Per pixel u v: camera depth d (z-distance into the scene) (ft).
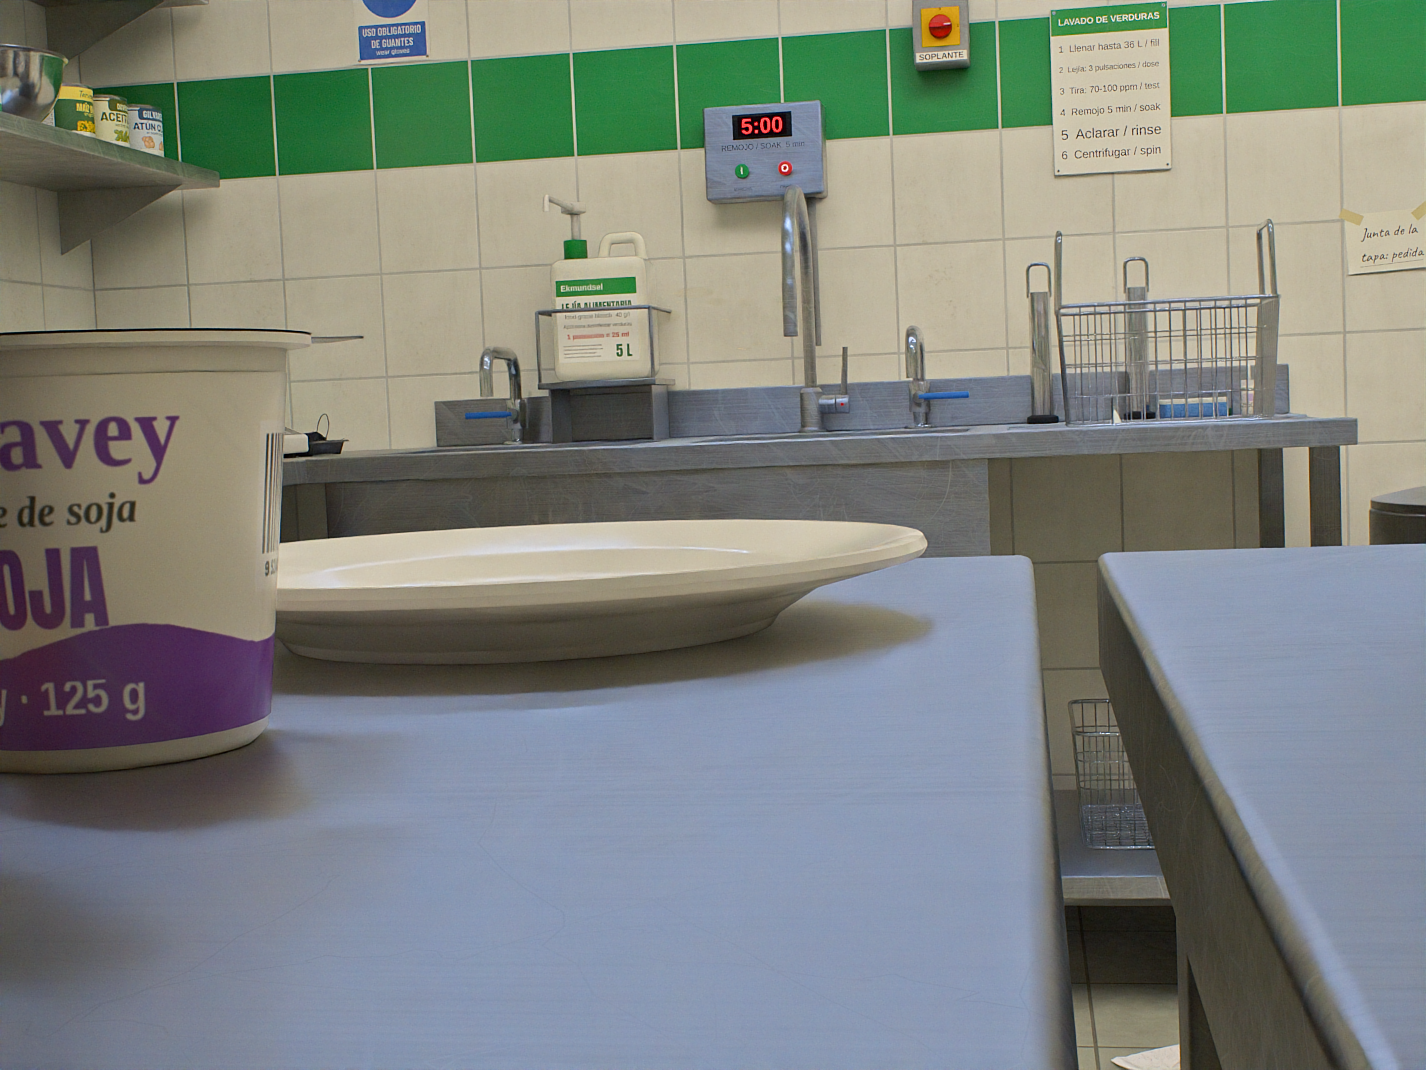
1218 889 0.778
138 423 0.908
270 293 12.045
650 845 0.727
